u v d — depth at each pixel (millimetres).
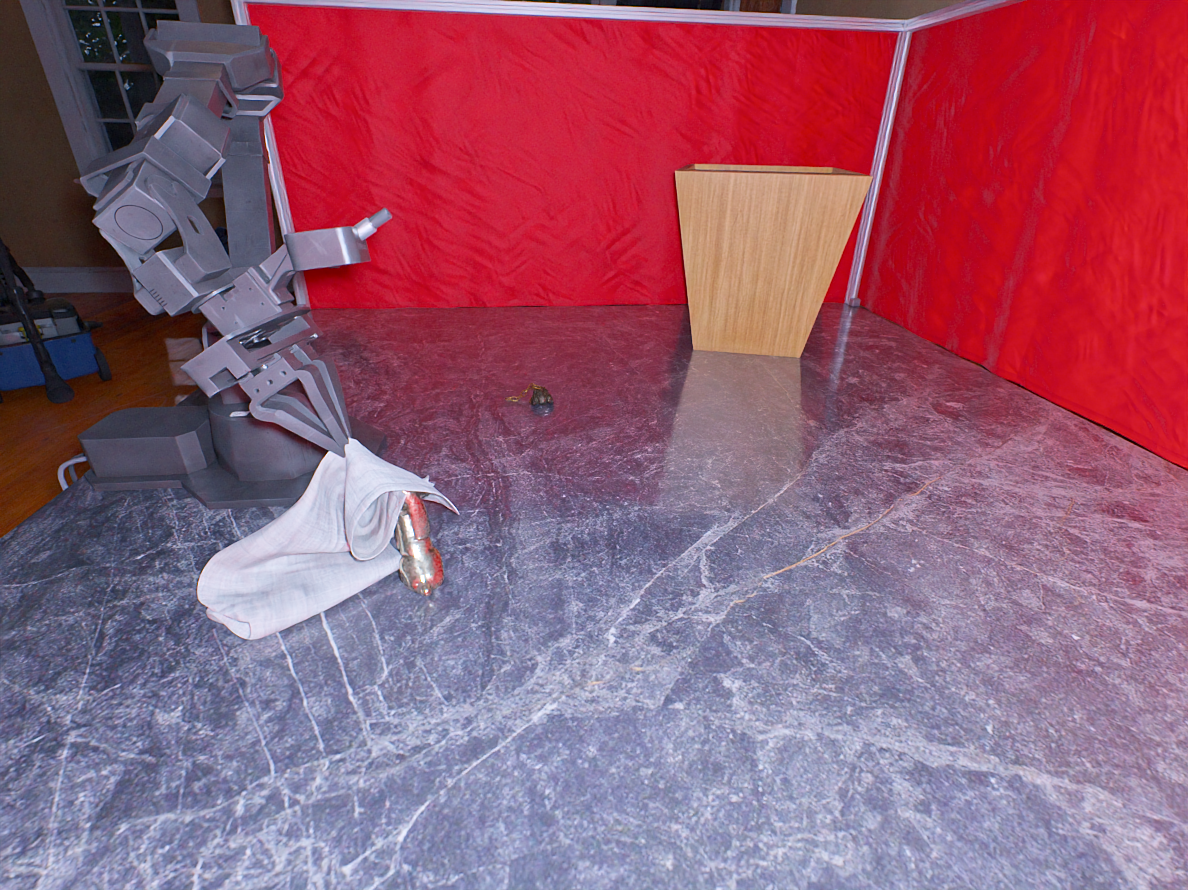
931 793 345
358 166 1170
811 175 874
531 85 1146
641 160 1232
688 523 585
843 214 897
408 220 1228
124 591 485
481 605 477
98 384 2782
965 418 825
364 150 1157
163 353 3188
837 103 1228
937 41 1102
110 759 355
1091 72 803
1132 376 771
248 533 558
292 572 494
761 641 448
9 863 304
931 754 367
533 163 1209
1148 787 351
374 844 315
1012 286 951
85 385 2768
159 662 420
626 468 682
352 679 410
